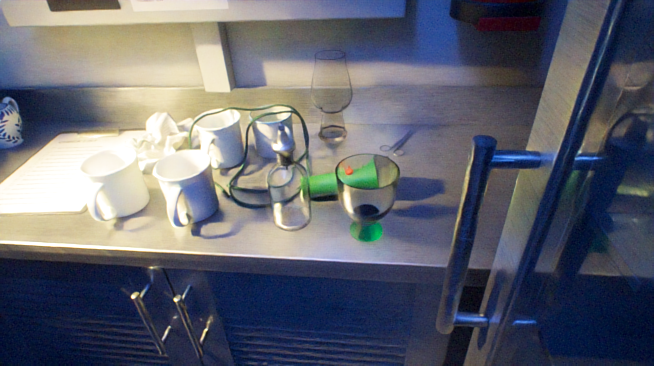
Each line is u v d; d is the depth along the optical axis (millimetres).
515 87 816
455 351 717
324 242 589
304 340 732
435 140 826
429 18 769
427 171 732
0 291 747
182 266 604
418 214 632
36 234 635
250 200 684
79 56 902
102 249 603
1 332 834
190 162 661
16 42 899
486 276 541
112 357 845
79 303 740
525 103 831
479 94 831
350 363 751
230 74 859
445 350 685
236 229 623
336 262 559
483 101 839
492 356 475
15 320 806
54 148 868
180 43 856
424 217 625
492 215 621
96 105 957
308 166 756
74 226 647
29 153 864
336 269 568
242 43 840
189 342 767
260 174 750
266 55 850
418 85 849
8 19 779
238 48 848
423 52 808
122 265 621
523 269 388
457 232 405
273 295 652
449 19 766
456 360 732
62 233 634
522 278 392
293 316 689
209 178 623
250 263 582
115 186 623
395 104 866
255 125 765
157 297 693
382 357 729
